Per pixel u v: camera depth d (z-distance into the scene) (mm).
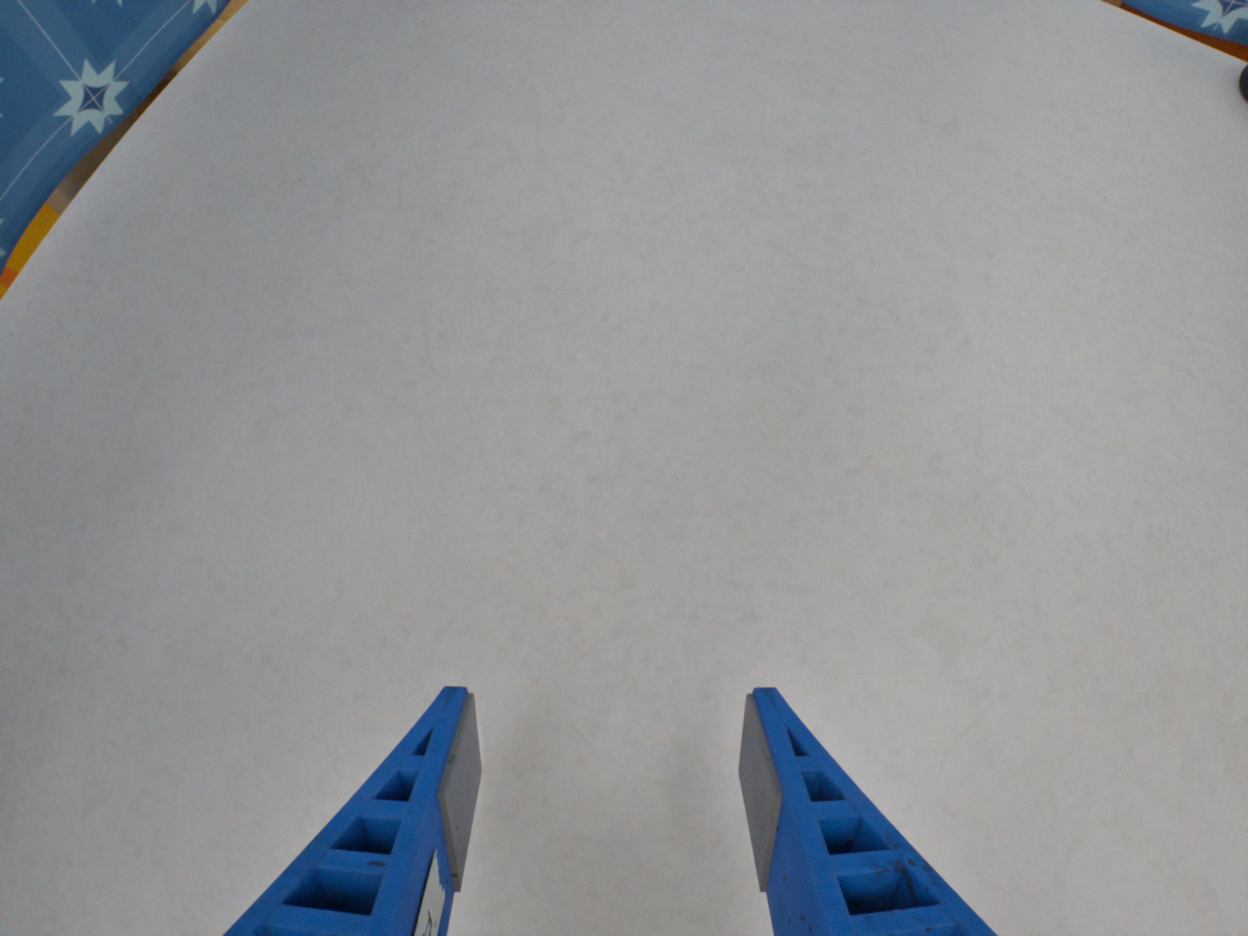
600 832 282
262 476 342
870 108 412
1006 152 398
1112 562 311
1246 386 339
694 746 293
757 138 404
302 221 398
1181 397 338
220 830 283
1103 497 322
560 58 435
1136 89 421
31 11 351
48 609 321
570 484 335
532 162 404
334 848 85
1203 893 253
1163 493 321
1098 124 408
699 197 390
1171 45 440
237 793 289
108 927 265
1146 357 347
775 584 315
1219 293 361
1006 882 264
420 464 341
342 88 437
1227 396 338
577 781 289
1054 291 363
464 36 449
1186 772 273
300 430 350
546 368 356
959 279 367
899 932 73
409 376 358
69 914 267
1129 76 426
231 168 418
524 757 294
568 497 333
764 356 354
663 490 332
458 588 320
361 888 82
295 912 73
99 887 272
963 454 333
